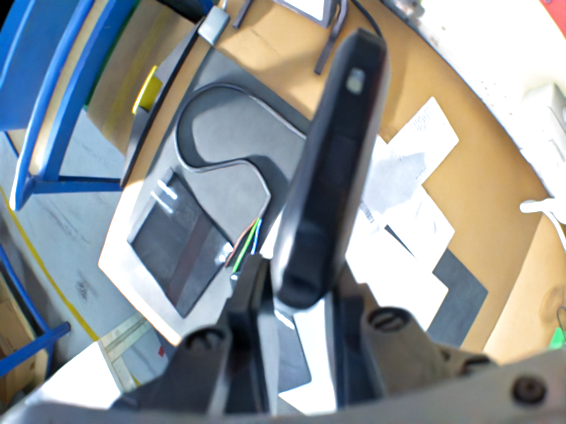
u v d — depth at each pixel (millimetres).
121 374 456
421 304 446
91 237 1336
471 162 432
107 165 1308
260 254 102
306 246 59
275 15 418
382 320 63
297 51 423
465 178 435
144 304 453
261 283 84
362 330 61
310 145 65
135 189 439
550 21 186
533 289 448
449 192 436
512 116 387
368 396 62
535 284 447
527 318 452
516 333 454
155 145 434
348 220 62
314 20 357
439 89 425
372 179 432
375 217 436
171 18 811
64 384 431
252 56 424
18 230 1337
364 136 64
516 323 452
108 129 838
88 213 1326
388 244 439
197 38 423
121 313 1363
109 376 426
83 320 1371
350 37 70
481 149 431
